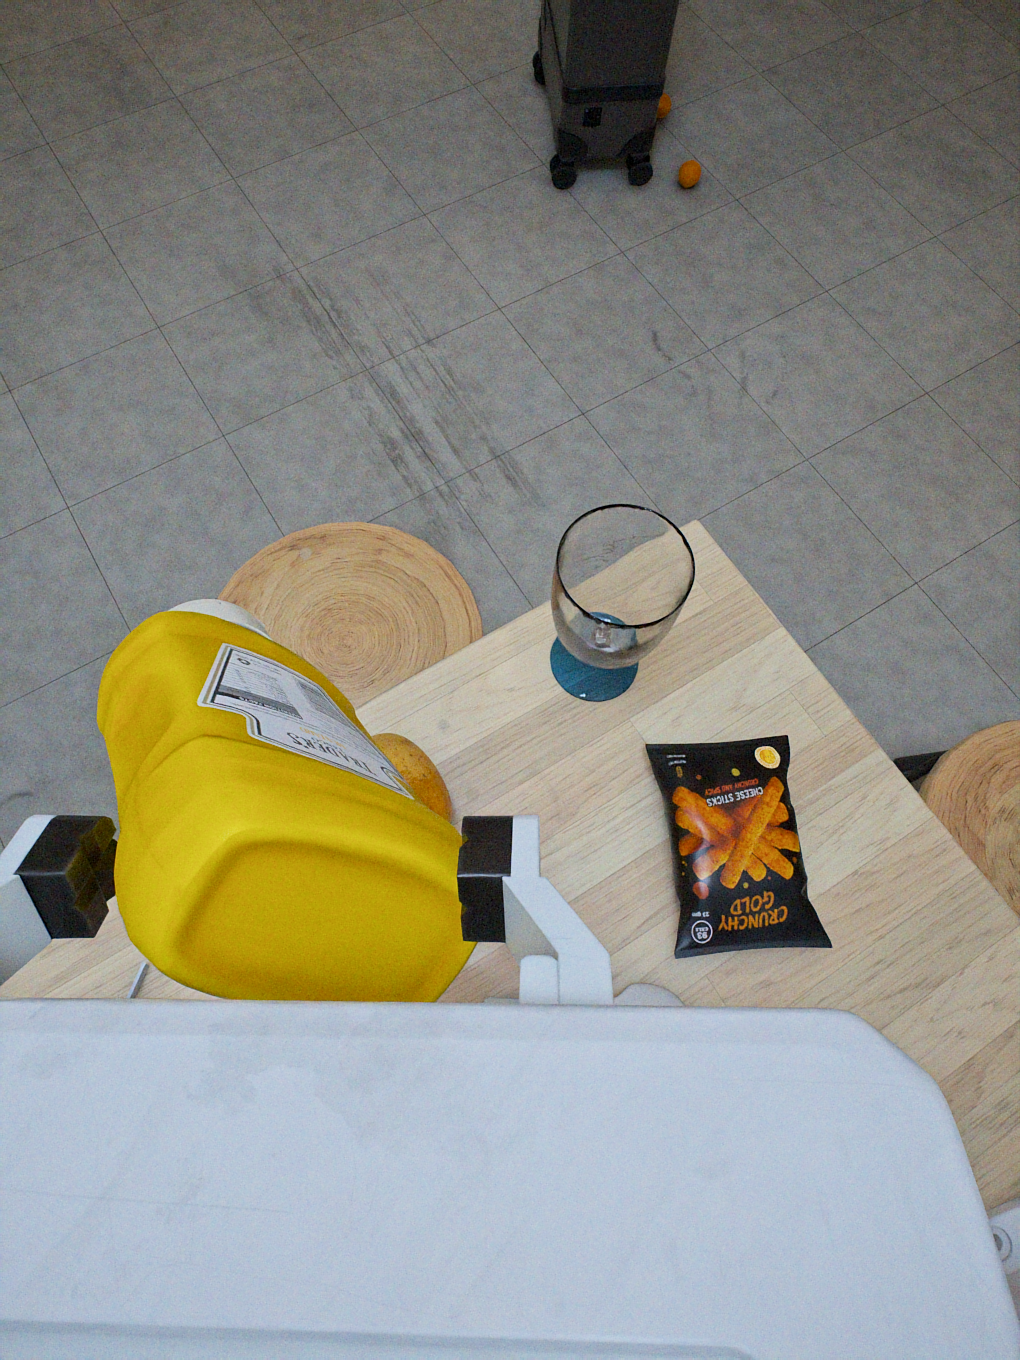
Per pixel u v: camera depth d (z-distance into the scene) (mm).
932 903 558
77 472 1540
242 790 143
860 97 1957
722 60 1997
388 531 976
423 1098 103
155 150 1851
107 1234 93
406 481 1544
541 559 1489
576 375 1641
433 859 160
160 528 1499
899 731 1383
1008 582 1489
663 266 1751
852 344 1683
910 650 1437
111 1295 88
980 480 1568
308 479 1542
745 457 1577
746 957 543
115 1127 102
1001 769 884
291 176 1829
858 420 1614
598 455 1573
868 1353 81
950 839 574
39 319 1670
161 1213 94
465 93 1937
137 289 1703
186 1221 93
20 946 154
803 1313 84
